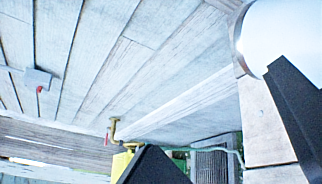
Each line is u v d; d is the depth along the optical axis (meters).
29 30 0.531
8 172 1.339
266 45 0.148
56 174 1.505
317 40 0.109
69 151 1.536
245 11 0.175
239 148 1.244
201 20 0.489
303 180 0.162
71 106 1.082
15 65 0.722
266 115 0.218
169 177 0.065
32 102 1.071
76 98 0.970
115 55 0.643
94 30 0.537
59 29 0.531
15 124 1.403
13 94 0.980
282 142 0.192
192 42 0.562
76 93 0.918
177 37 0.554
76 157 1.546
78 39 0.578
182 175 0.070
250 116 0.238
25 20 0.496
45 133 1.493
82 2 0.443
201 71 0.695
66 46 0.596
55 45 0.598
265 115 0.219
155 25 0.511
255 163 0.213
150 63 0.676
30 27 0.519
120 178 0.058
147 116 1.105
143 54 0.621
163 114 1.042
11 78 0.825
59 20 0.501
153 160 0.064
